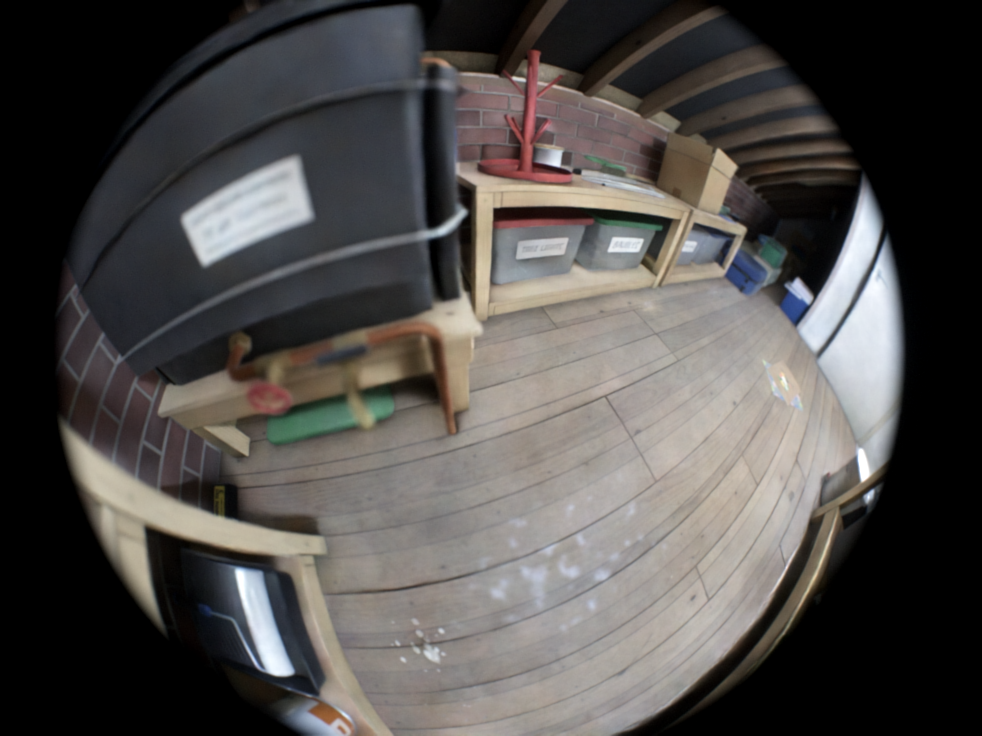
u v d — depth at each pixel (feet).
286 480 1.563
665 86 1.629
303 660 0.350
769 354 2.590
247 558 0.801
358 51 0.309
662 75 1.426
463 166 2.391
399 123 0.549
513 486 1.689
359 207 0.726
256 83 0.236
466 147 2.542
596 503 1.564
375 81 0.413
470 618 1.031
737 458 1.600
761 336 2.896
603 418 2.044
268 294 0.800
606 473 1.717
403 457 1.814
